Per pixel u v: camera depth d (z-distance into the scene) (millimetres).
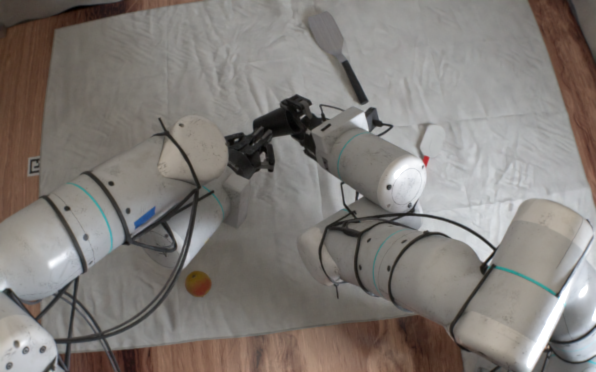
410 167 797
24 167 1314
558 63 1394
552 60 1397
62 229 547
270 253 1236
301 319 1187
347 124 888
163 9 1460
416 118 1339
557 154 1304
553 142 1315
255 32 1427
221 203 875
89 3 1472
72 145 1330
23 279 519
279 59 1398
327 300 1200
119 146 1326
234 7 1455
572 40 1420
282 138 1326
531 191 1274
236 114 1348
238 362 1158
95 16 1462
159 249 673
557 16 1447
